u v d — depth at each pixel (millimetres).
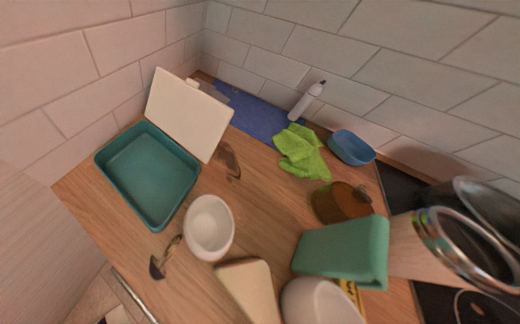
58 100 261
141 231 289
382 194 395
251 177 387
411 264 230
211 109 298
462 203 312
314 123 555
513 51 286
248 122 514
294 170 405
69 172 346
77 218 292
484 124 351
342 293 203
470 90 336
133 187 336
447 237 200
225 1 508
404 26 339
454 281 200
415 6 318
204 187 357
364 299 261
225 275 234
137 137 421
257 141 468
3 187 257
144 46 373
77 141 330
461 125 370
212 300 241
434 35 324
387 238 189
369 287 171
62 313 660
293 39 462
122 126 436
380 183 413
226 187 363
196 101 312
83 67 272
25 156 256
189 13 470
